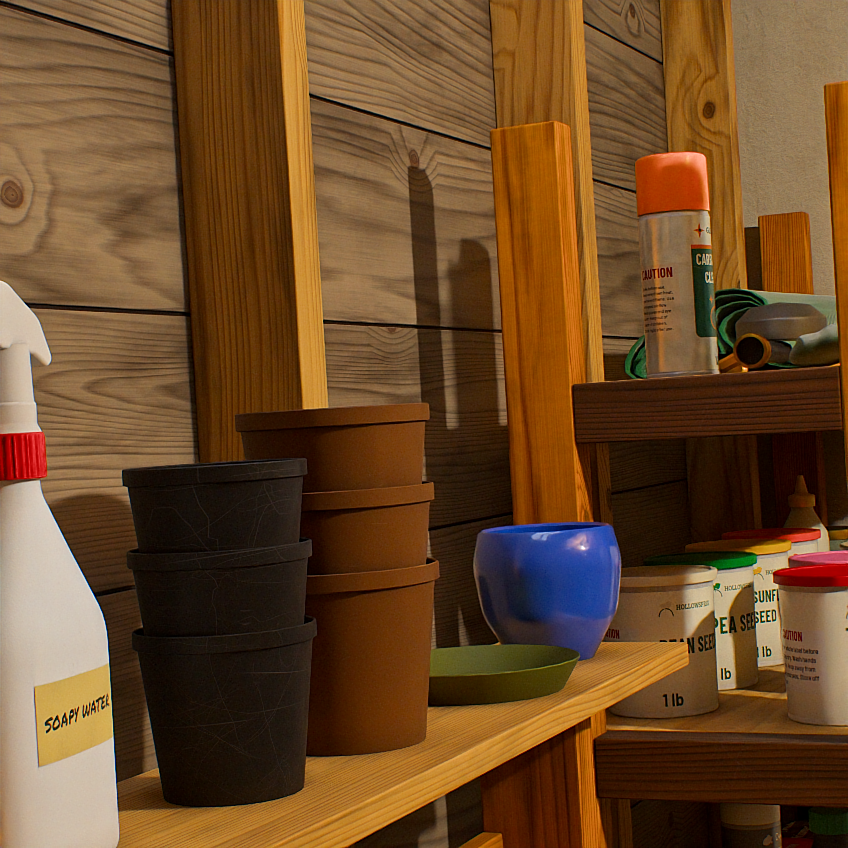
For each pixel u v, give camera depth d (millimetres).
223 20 1246
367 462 1033
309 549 948
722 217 2343
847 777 1446
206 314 1260
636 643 1456
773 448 2435
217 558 906
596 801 1539
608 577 1364
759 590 1876
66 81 1146
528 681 1194
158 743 936
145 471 917
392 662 1041
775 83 2487
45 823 765
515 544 1352
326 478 1030
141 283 1212
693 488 2371
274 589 923
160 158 1242
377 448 1035
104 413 1165
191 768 920
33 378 1098
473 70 1771
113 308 1186
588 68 2094
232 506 912
